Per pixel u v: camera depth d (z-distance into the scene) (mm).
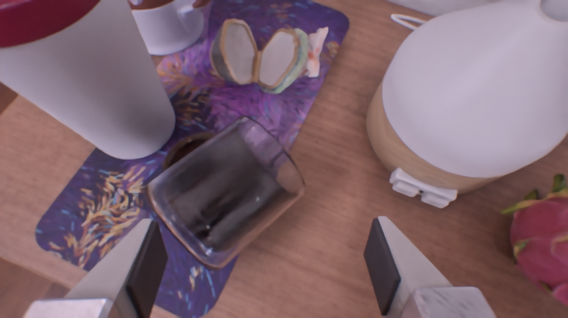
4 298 963
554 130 204
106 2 160
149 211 270
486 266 270
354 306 252
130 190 276
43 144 289
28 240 257
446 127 209
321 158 299
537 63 180
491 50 188
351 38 357
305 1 373
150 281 111
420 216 283
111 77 187
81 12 145
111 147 253
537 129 199
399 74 231
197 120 306
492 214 288
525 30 178
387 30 365
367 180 293
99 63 174
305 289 255
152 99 235
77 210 267
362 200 286
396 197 289
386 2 382
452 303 89
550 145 210
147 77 219
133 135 244
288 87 326
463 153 212
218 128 304
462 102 201
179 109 309
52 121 298
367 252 130
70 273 250
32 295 969
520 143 202
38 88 171
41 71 159
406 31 366
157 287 118
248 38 323
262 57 328
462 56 199
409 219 281
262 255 263
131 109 219
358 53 350
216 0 366
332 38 354
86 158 286
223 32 284
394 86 235
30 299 965
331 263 263
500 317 255
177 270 254
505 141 202
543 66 181
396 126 243
